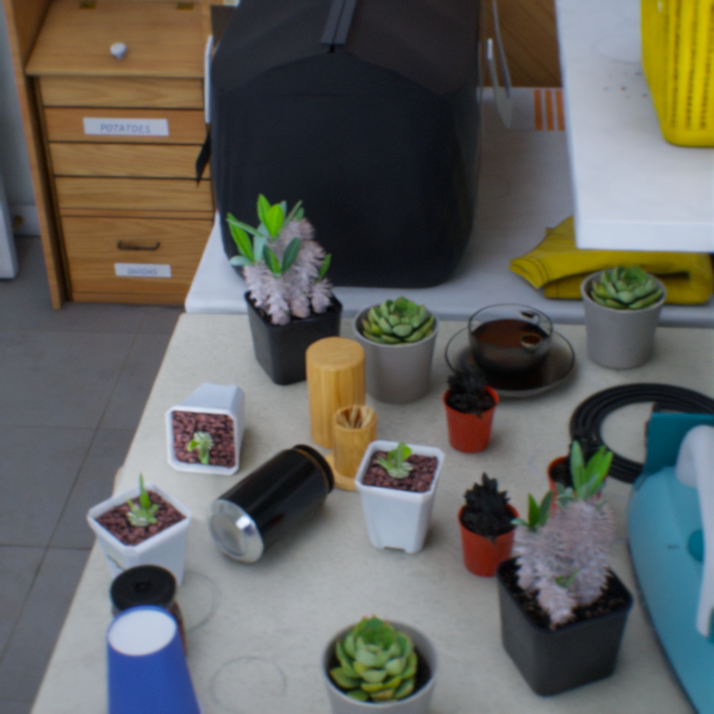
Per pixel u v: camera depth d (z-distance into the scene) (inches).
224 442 53.30
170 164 130.55
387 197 62.00
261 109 60.25
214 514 48.47
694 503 47.05
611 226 32.00
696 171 34.02
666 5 33.28
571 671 43.36
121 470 57.32
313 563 49.21
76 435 120.98
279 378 58.32
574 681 43.75
